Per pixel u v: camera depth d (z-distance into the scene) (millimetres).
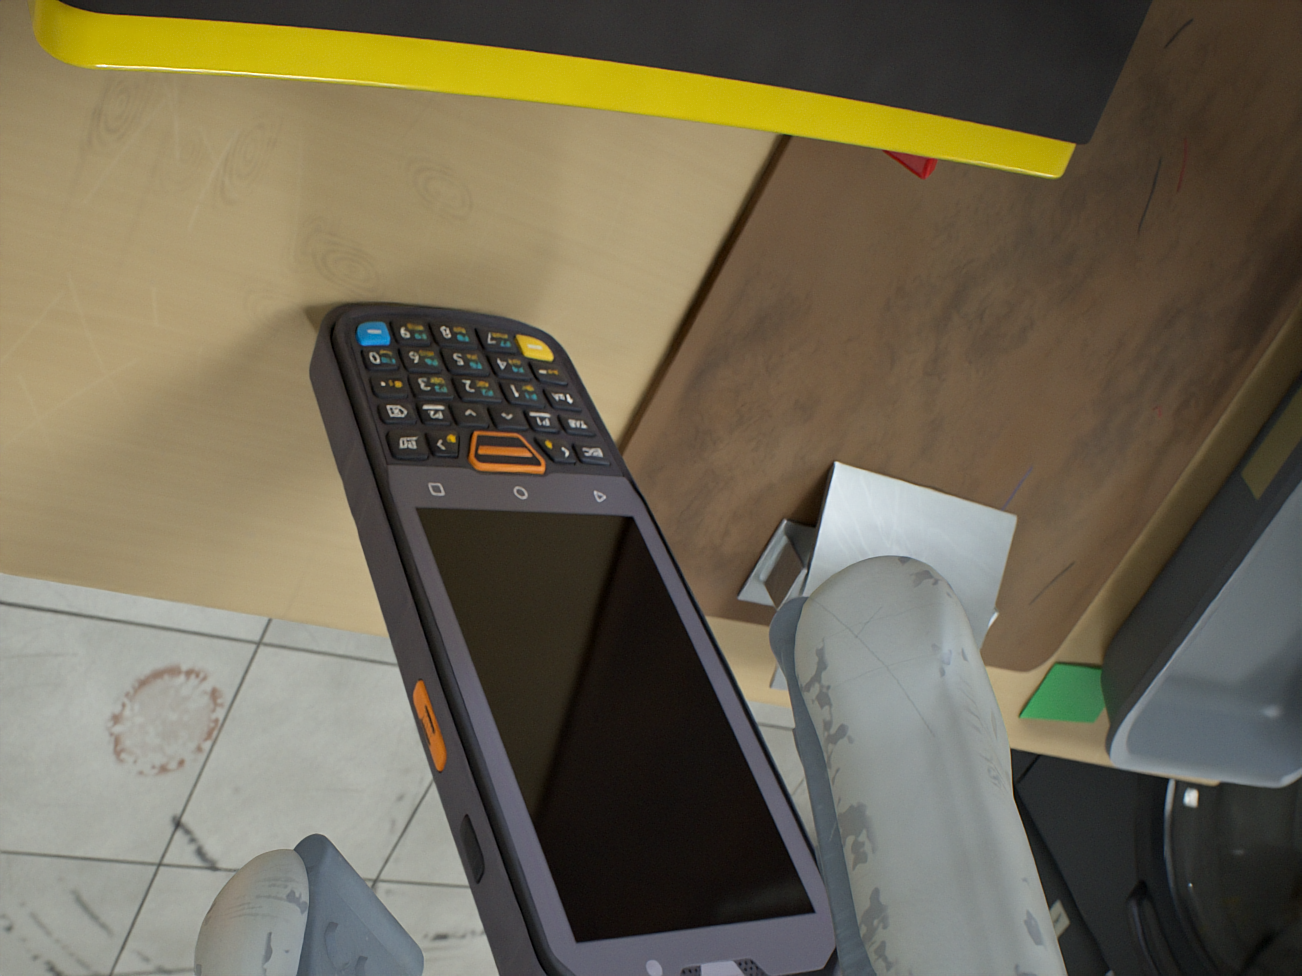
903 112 214
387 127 313
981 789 90
